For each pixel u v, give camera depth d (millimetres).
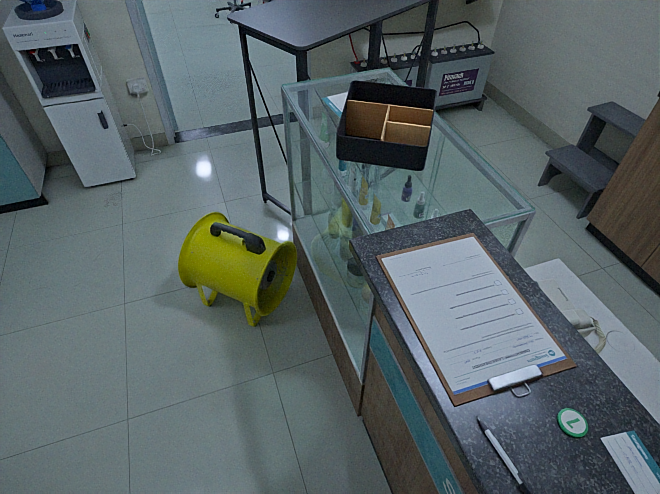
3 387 1803
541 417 644
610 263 2287
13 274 2229
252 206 2603
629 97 2440
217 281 1851
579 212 2503
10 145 2296
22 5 2124
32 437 1662
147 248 2359
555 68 2872
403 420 1146
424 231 920
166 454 1620
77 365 1873
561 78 2846
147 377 1835
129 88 2683
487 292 801
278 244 1869
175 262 2288
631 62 2381
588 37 2591
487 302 785
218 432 1676
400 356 1044
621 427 634
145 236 2424
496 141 3099
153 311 2071
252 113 2180
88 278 2212
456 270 839
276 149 3025
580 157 2533
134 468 1586
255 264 1780
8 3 2230
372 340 1230
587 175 2412
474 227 929
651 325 2019
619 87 2482
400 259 858
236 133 3168
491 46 3400
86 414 1725
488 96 3562
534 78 3064
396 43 3120
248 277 1779
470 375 686
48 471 1578
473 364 699
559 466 597
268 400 1765
